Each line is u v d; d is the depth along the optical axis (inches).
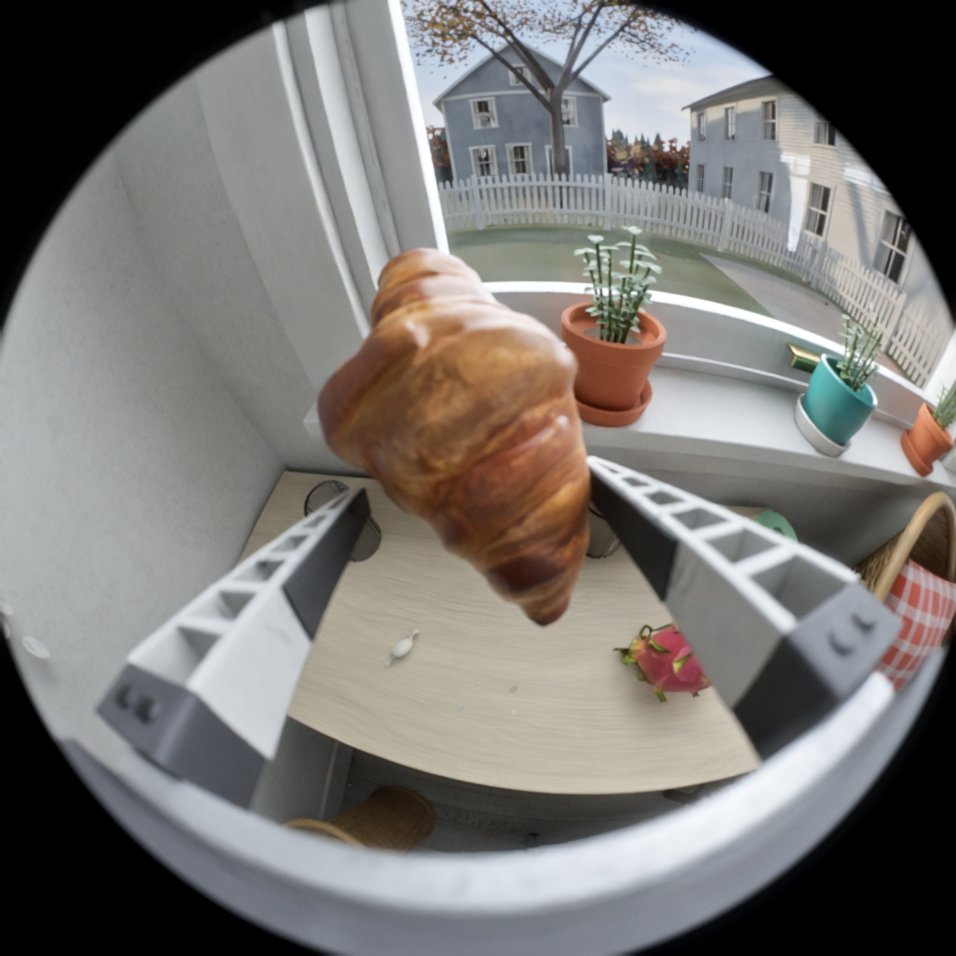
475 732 10.02
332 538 2.80
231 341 12.04
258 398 15.35
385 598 14.01
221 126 3.23
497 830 20.09
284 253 7.84
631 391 9.06
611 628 11.89
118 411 8.11
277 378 13.88
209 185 5.40
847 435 6.70
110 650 6.54
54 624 3.68
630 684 10.28
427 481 2.95
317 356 11.61
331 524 2.88
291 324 10.36
